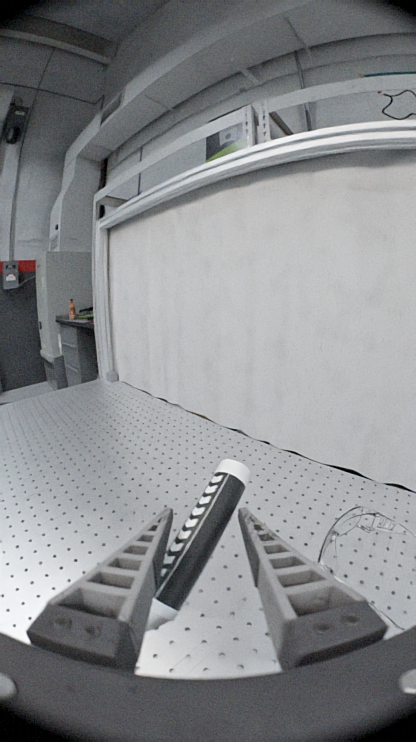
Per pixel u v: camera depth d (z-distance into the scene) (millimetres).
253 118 606
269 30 588
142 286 791
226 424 659
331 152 324
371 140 255
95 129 1692
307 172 382
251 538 92
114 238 850
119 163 2151
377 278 362
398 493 365
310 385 488
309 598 51
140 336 855
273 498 402
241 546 304
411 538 260
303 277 448
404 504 334
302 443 523
